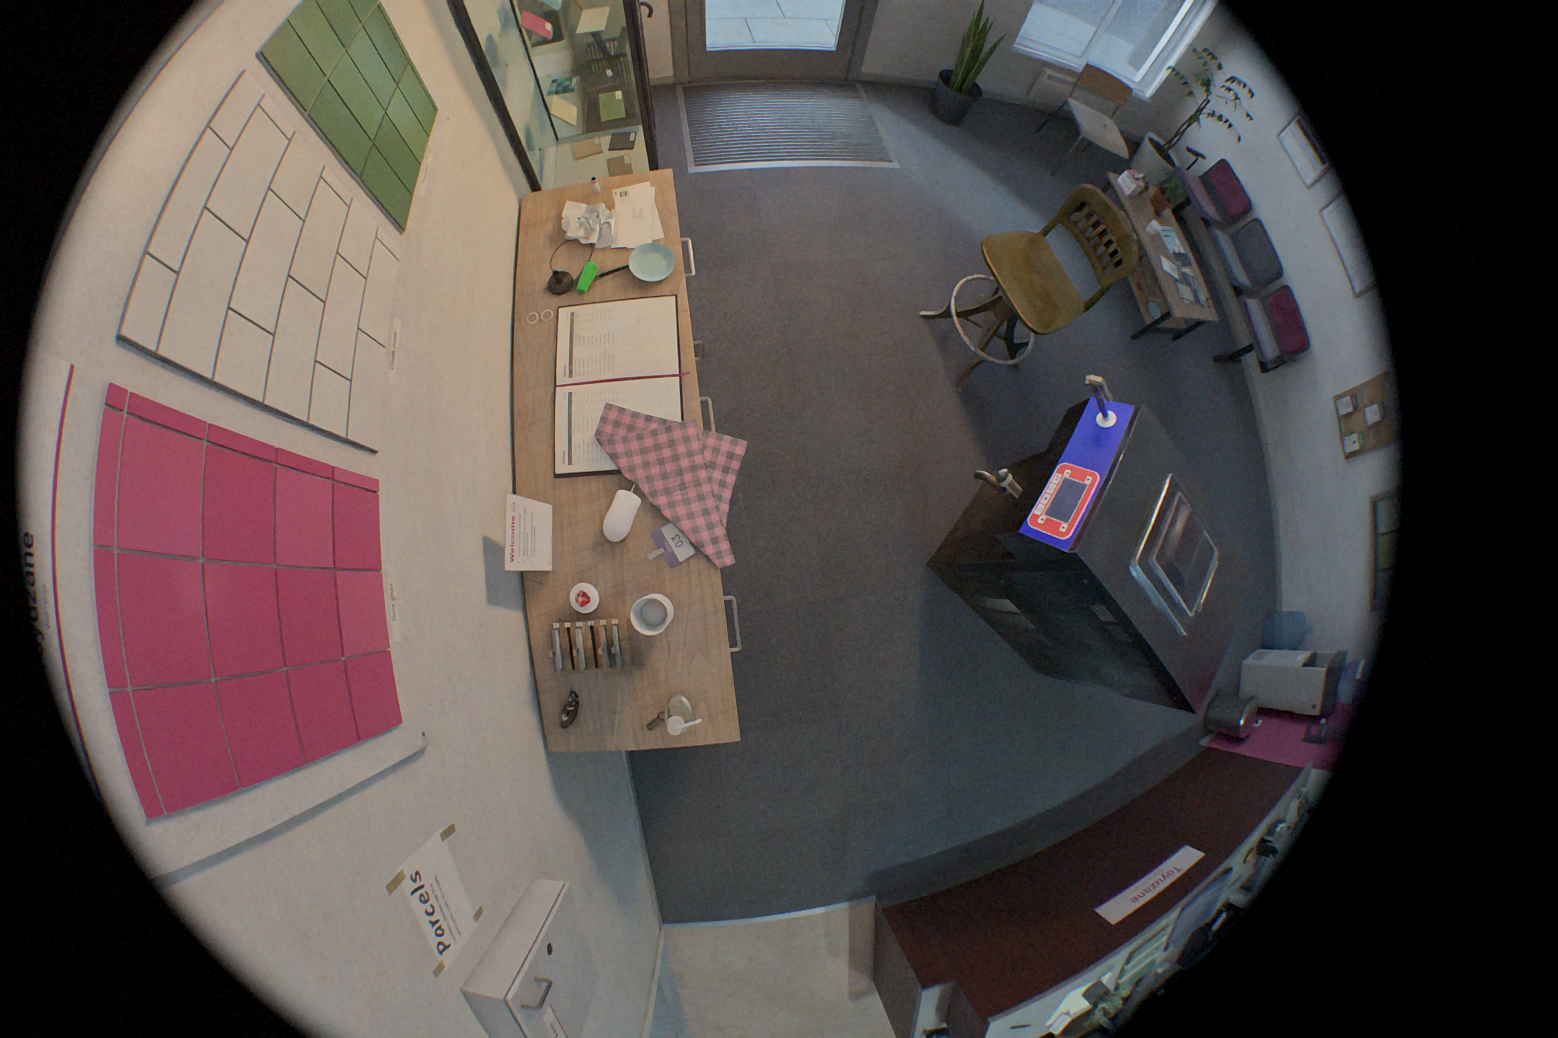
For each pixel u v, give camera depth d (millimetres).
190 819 159
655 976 1327
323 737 377
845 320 2230
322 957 215
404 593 630
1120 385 2172
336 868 323
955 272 2281
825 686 1948
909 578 2022
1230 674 1824
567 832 1059
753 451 2126
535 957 524
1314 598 1454
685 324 1245
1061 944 927
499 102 1067
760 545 2057
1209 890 619
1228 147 1622
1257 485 2046
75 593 118
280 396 402
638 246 1254
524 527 1023
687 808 1855
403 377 691
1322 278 1147
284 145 345
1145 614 925
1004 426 2135
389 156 587
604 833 1353
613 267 1279
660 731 1072
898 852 1782
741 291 2260
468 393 979
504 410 1185
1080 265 2309
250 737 273
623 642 1073
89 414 148
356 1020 180
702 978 1645
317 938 229
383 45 485
